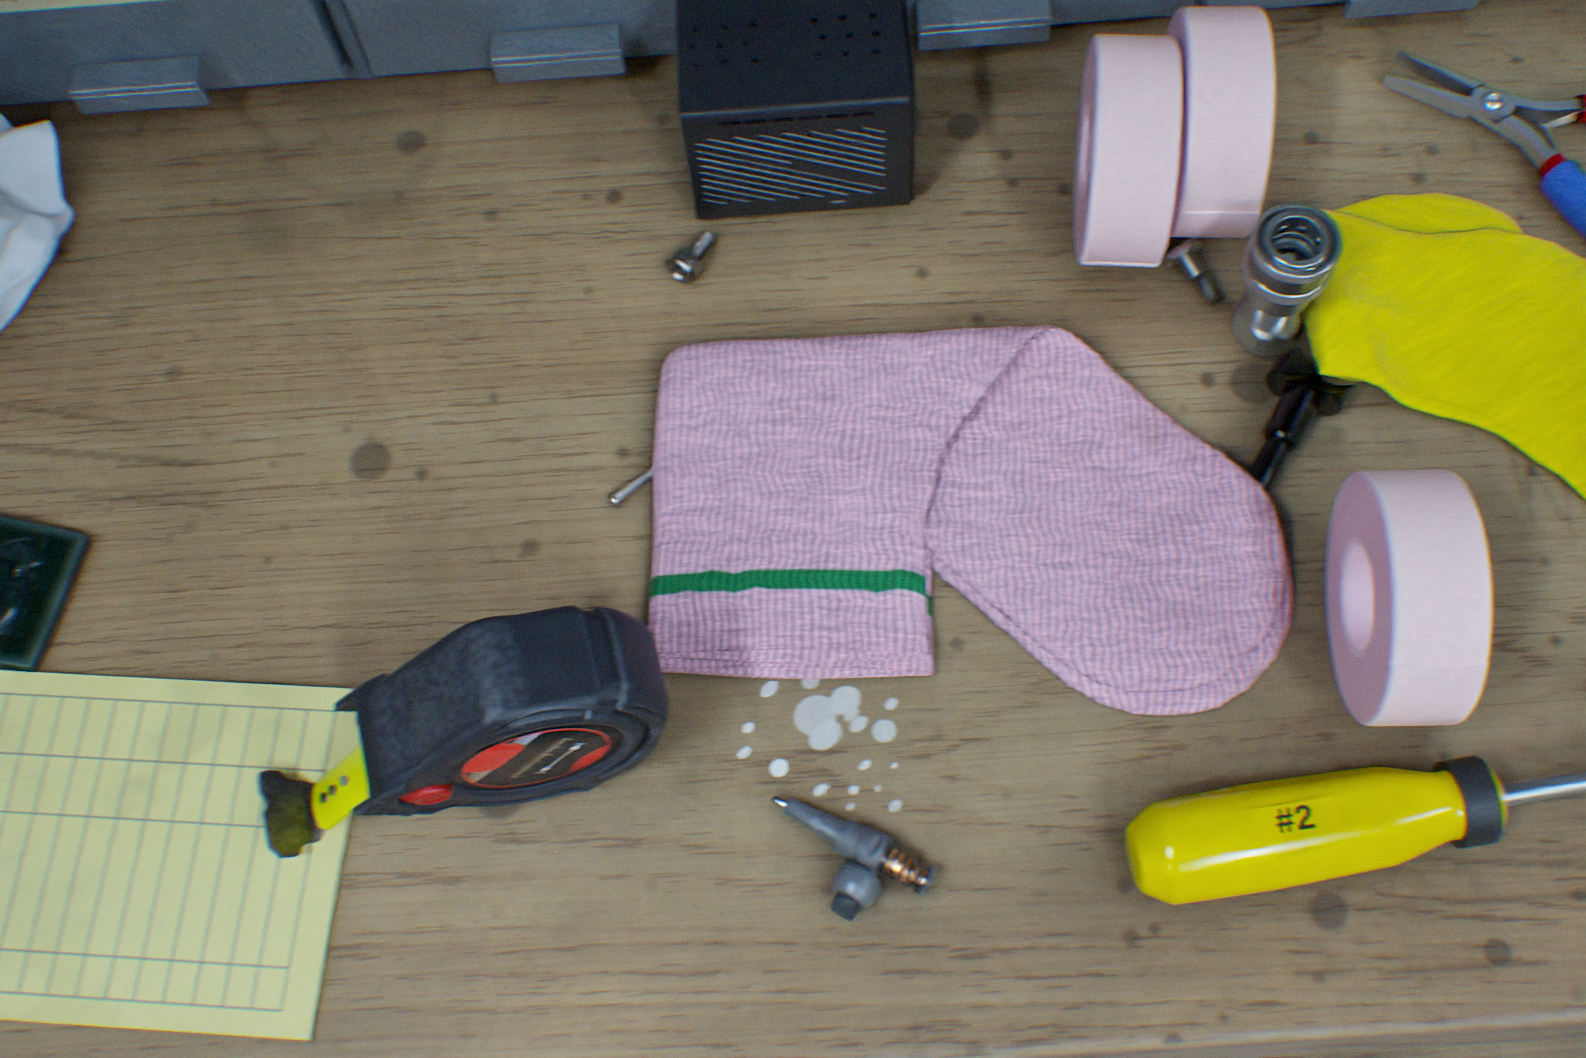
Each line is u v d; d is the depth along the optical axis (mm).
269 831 490
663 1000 477
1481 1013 465
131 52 584
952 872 487
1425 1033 466
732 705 511
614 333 564
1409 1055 1126
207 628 529
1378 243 550
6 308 578
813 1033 472
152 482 551
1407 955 472
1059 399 536
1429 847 468
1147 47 516
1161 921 479
